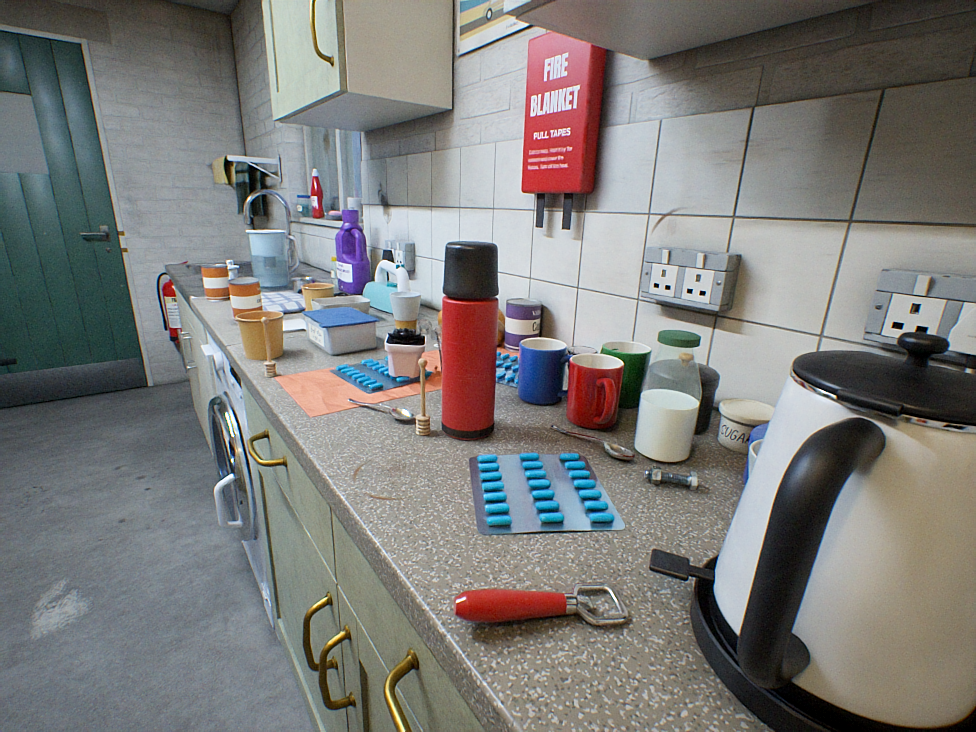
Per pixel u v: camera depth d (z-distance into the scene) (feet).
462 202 4.265
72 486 6.961
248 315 3.321
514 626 1.231
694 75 2.476
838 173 2.036
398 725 1.368
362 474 1.899
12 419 8.955
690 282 2.522
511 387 2.872
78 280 9.529
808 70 2.076
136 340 10.350
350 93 3.682
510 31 3.449
